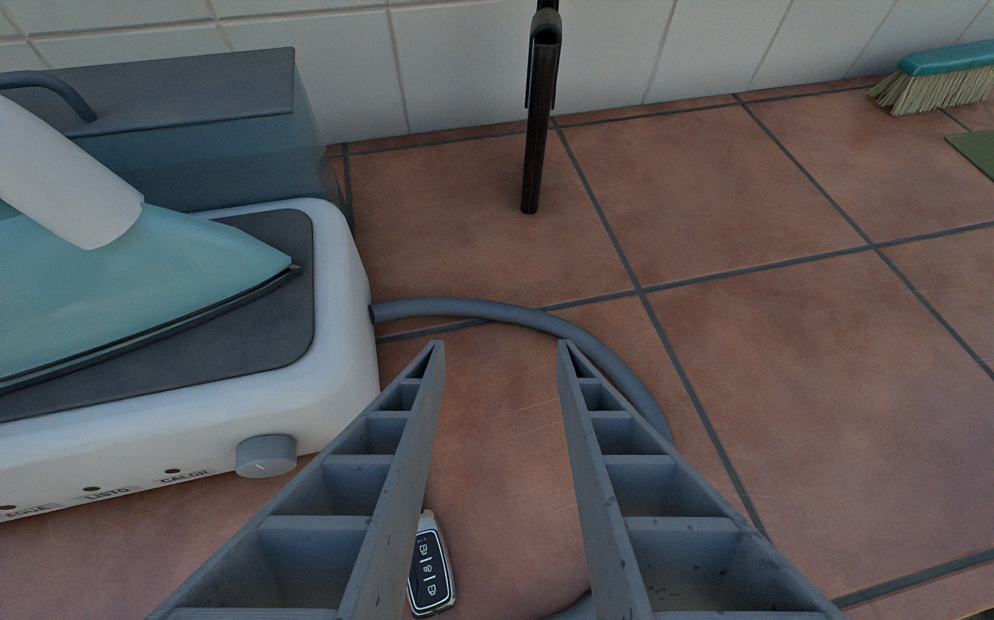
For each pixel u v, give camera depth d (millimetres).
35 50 378
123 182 206
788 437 331
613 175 489
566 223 447
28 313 206
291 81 291
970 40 608
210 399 233
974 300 404
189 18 385
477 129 529
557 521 296
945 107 574
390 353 363
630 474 83
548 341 372
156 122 265
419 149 507
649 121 545
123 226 203
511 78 498
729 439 329
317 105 473
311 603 76
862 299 402
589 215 454
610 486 76
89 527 289
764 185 484
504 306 371
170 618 56
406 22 427
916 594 277
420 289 399
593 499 81
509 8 438
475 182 478
